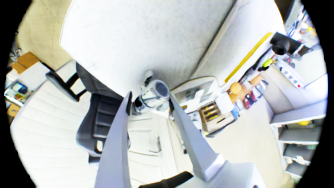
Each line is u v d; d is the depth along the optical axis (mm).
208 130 243
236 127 234
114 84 64
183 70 71
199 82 99
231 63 64
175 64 62
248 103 216
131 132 575
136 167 281
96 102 297
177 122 56
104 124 294
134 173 223
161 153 368
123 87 73
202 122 339
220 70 79
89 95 372
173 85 93
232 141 192
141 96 50
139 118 670
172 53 50
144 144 461
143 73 64
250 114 199
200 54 53
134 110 62
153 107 51
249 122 175
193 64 65
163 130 456
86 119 171
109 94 414
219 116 256
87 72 158
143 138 506
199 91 118
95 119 245
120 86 70
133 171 241
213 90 149
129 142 324
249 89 209
